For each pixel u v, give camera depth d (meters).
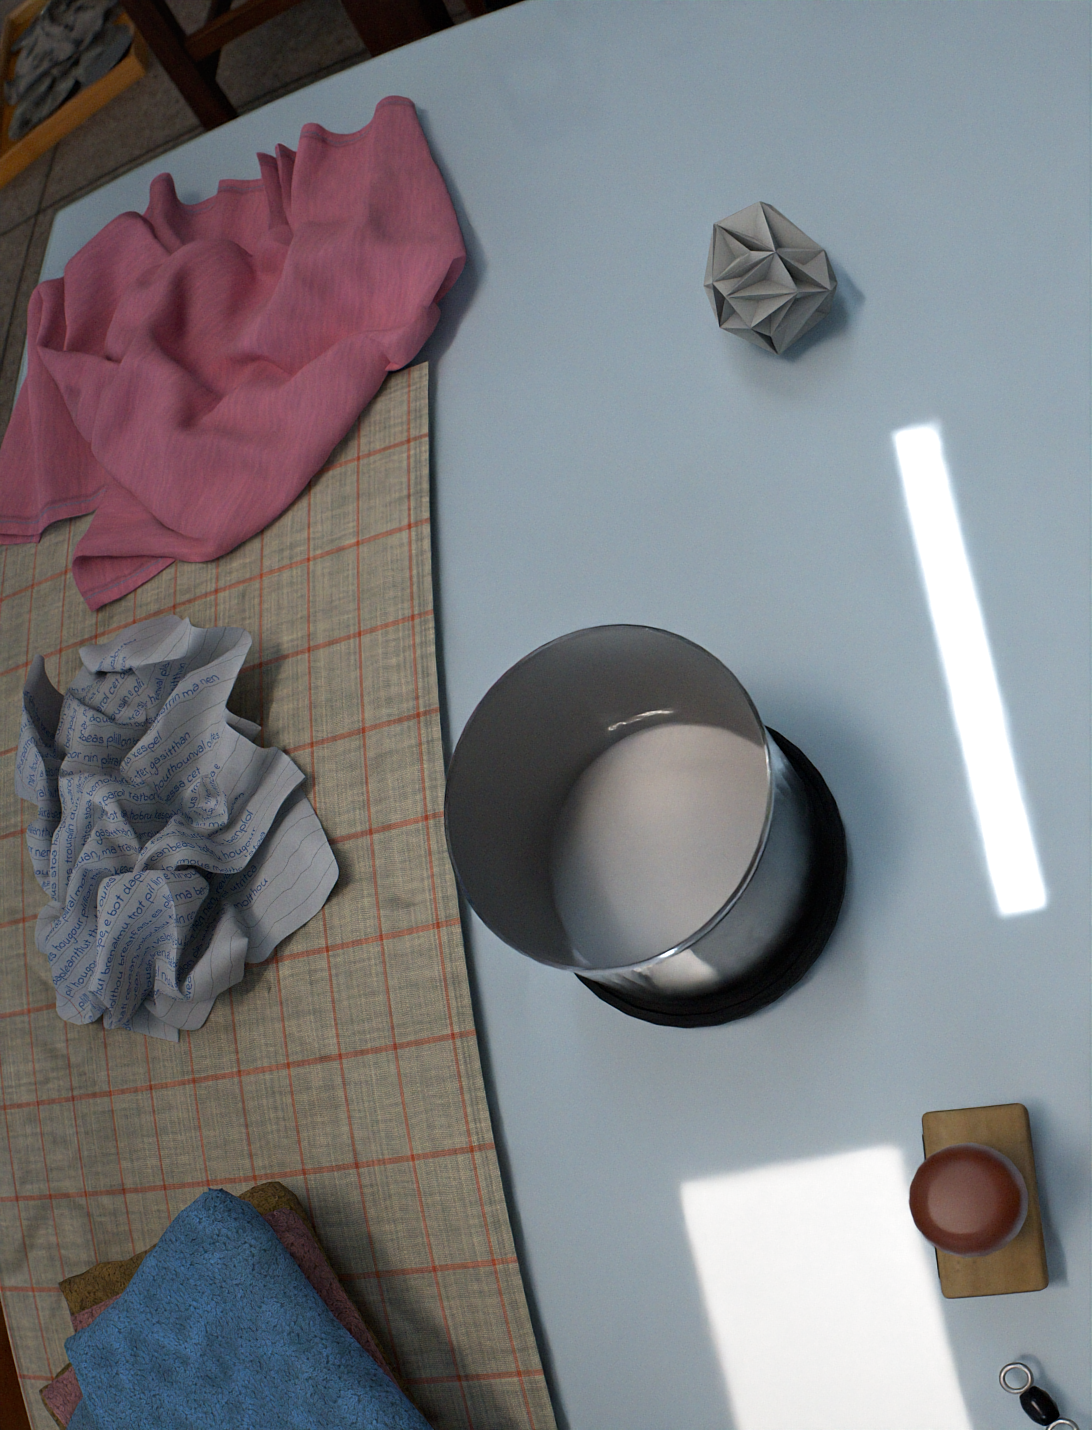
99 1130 0.402
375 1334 0.380
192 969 0.398
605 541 0.474
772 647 0.459
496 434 0.492
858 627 0.460
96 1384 0.328
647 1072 0.415
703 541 0.473
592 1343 0.386
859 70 0.541
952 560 0.466
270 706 0.452
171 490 0.463
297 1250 0.356
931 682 0.452
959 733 0.447
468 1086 0.407
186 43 1.299
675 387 0.494
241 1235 0.336
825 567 0.467
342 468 0.483
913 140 0.526
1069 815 0.437
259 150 0.556
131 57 1.602
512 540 0.477
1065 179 0.516
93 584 0.466
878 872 0.433
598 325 0.505
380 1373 0.336
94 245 0.487
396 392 0.493
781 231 0.468
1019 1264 0.372
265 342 0.474
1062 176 0.517
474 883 0.356
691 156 0.530
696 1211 0.400
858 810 0.440
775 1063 0.415
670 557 0.471
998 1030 0.416
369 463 0.483
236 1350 0.331
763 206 0.465
